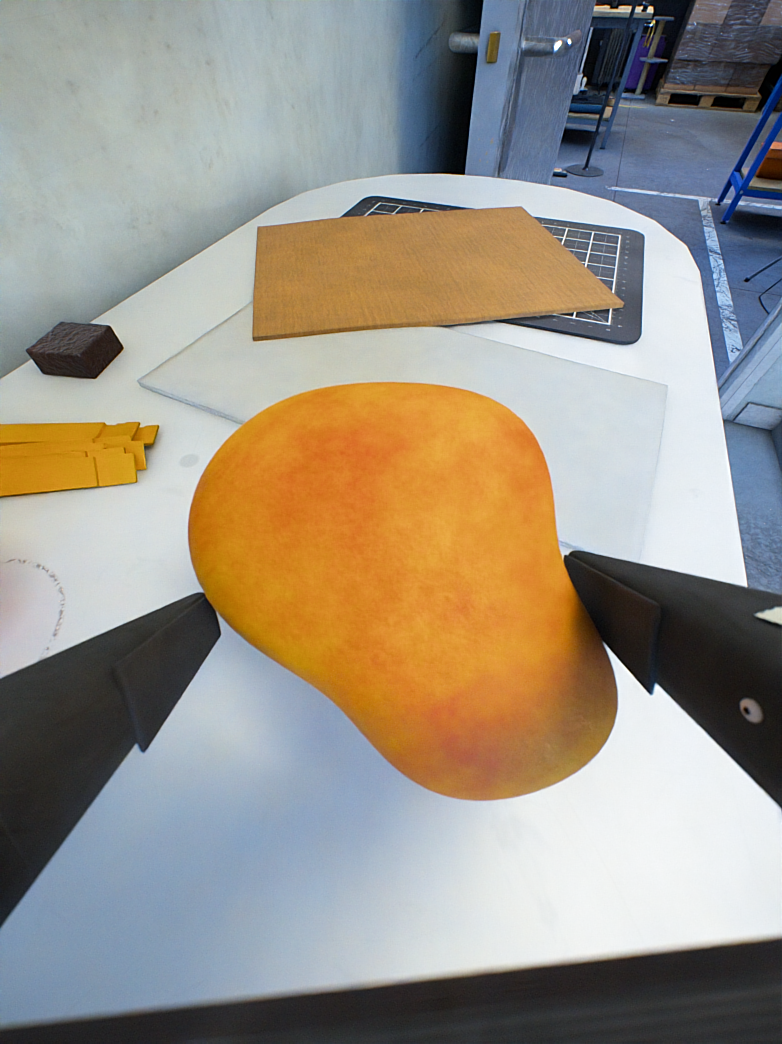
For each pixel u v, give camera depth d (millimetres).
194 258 356
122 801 126
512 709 75
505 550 80
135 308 304
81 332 253
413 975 105
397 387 91
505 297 305
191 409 236
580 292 310
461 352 265
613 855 119
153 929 109
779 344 1367
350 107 543
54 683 61
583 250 364
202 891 114
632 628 73
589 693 79
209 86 346
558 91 889
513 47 507
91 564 175
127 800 126
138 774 130
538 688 76
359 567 77
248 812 124
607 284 325
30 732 52
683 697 63
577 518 186
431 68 739
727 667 54
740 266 2467
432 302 300
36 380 252
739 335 2005
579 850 119
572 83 1035
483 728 75
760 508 1366
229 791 127
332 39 472
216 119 361
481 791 77
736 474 1457
